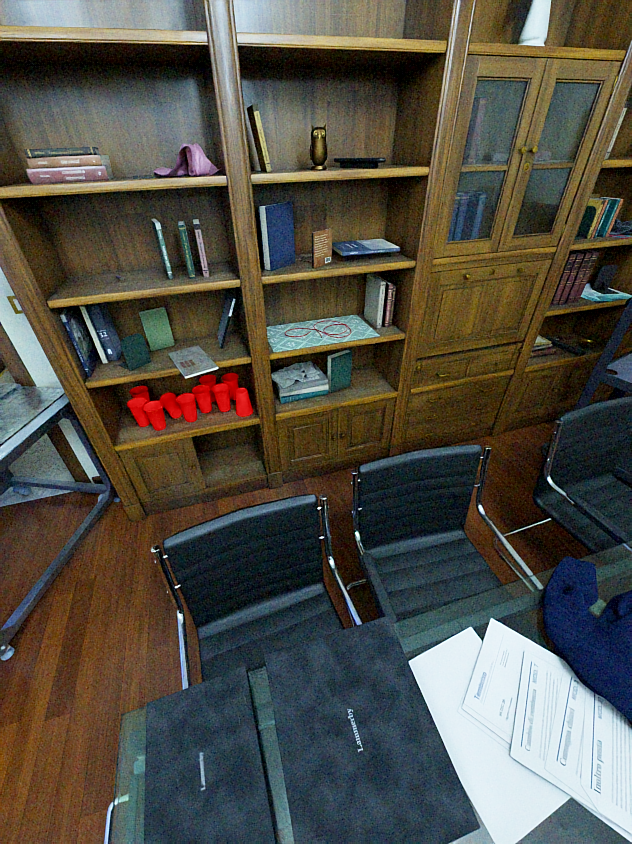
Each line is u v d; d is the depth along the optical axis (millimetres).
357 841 541
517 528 1914
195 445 2287
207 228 1614
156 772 623
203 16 1038
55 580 1771
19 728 1309
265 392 1801
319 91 1446
